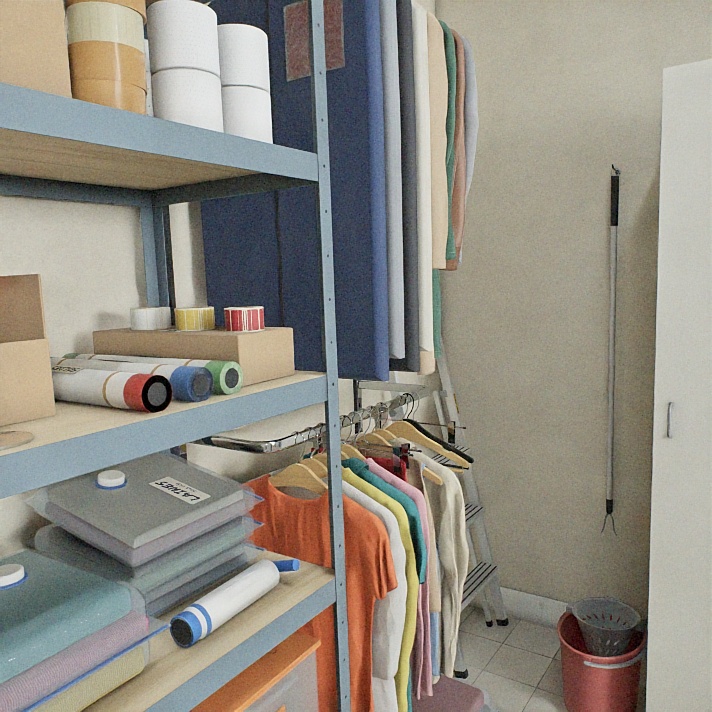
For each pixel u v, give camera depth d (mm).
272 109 1387
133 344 1224
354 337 1346
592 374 2453
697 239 1697
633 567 2461
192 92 954
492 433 2716
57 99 735
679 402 1772
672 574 1841
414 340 1439
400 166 1347
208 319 1210
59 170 1148
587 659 2018
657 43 2190
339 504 1242
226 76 1042
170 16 936
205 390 980
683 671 1859
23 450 720
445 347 2786
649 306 2311
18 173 1163
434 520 1788
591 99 2329
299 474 1514
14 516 1261
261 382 1133
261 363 1127
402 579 1456
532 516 2664
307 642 1245
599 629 2142
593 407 2467
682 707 1873
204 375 977
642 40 2214
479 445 2757
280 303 1446
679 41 2153
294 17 1325
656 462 1826
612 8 2253
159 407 909
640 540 2434
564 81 2373
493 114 2537
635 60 2234
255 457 1835
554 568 2640
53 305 1309
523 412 2627
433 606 1687
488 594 2809
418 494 1566
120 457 827
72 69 853
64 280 1326
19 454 716
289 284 1425
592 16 2292
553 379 2540
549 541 2637
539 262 2511
